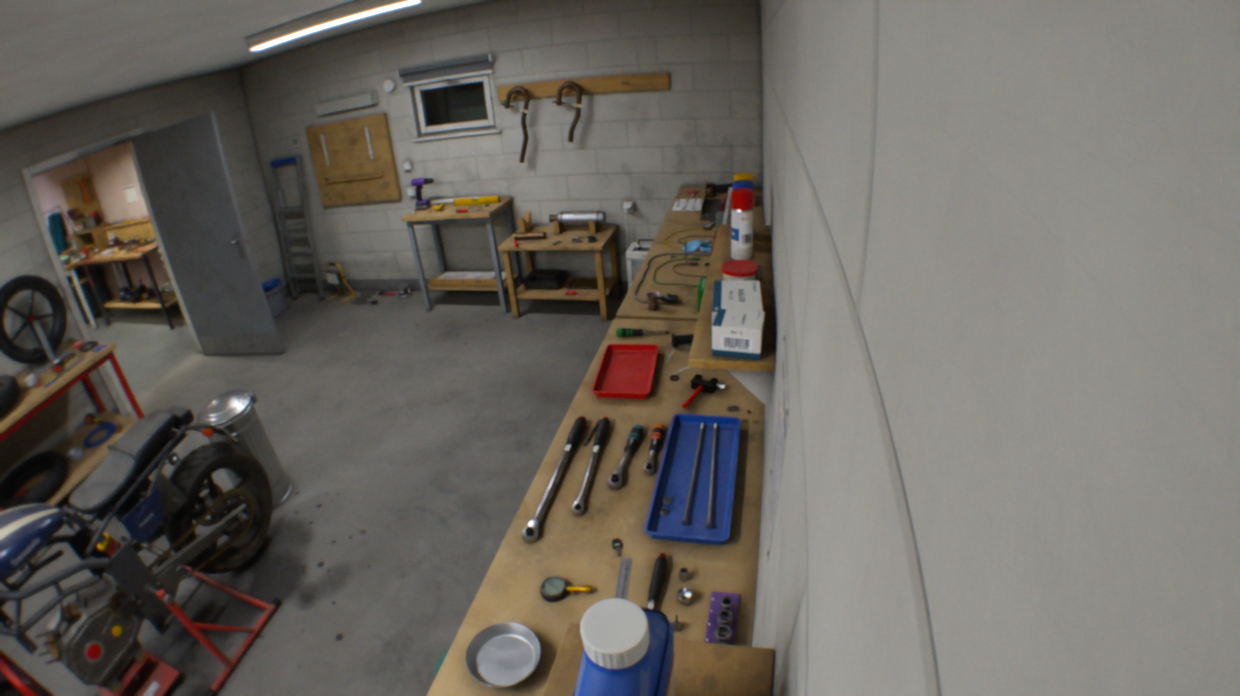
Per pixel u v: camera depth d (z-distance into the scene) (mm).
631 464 1514
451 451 3023
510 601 1143
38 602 1899
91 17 1120
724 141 3836
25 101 1808
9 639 1659
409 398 3516
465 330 4296
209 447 2111
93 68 1836
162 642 1842
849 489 248
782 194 1030
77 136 2855
